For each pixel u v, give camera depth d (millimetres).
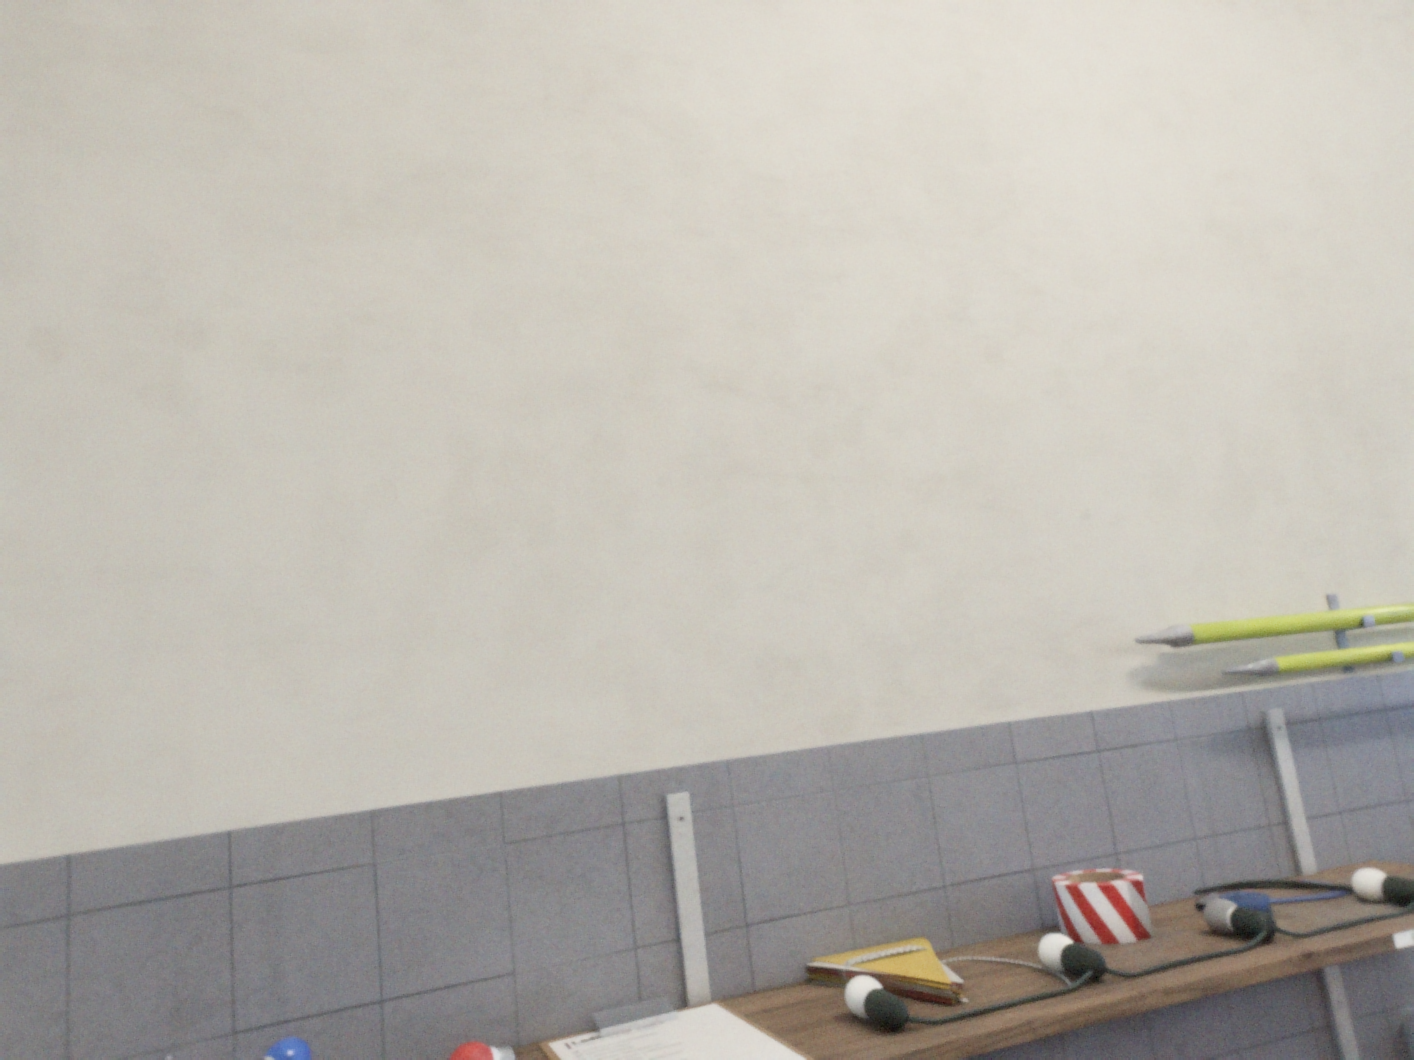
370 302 1375
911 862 1479
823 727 1481
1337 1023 1661
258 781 1223
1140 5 1979
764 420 1542
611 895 1328
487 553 1364
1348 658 1726
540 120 1510
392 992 1223
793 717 1468
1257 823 1700
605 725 1374
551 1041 1248
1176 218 1909
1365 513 1928
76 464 1223
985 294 1728
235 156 1352
